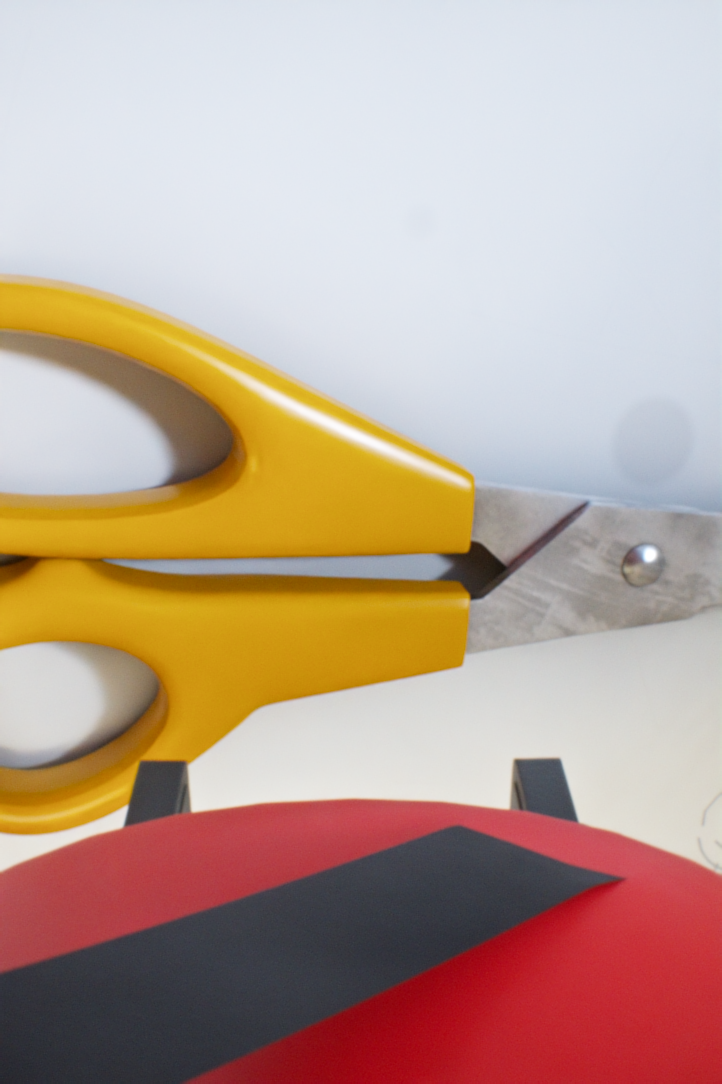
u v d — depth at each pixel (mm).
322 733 187
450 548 172
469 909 62
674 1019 60
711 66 168
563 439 180
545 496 174
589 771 198
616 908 68
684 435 184
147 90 155
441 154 165
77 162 156
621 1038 57
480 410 176
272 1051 55
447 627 172
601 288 175
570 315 175
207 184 160
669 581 181
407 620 171
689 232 175
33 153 154
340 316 169
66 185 156
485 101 164
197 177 159
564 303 174
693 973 64
